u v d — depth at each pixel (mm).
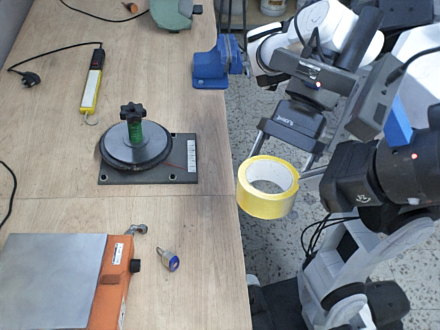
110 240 901
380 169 496
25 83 1352
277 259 2001
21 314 769
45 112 1286
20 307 777
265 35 878
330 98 659
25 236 878
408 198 498
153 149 1099
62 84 1387
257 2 3424
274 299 1682
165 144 1115
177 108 1343
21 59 1465
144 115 1052
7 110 1281
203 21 1743
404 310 1531
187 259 963
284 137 679
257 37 885
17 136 1208
